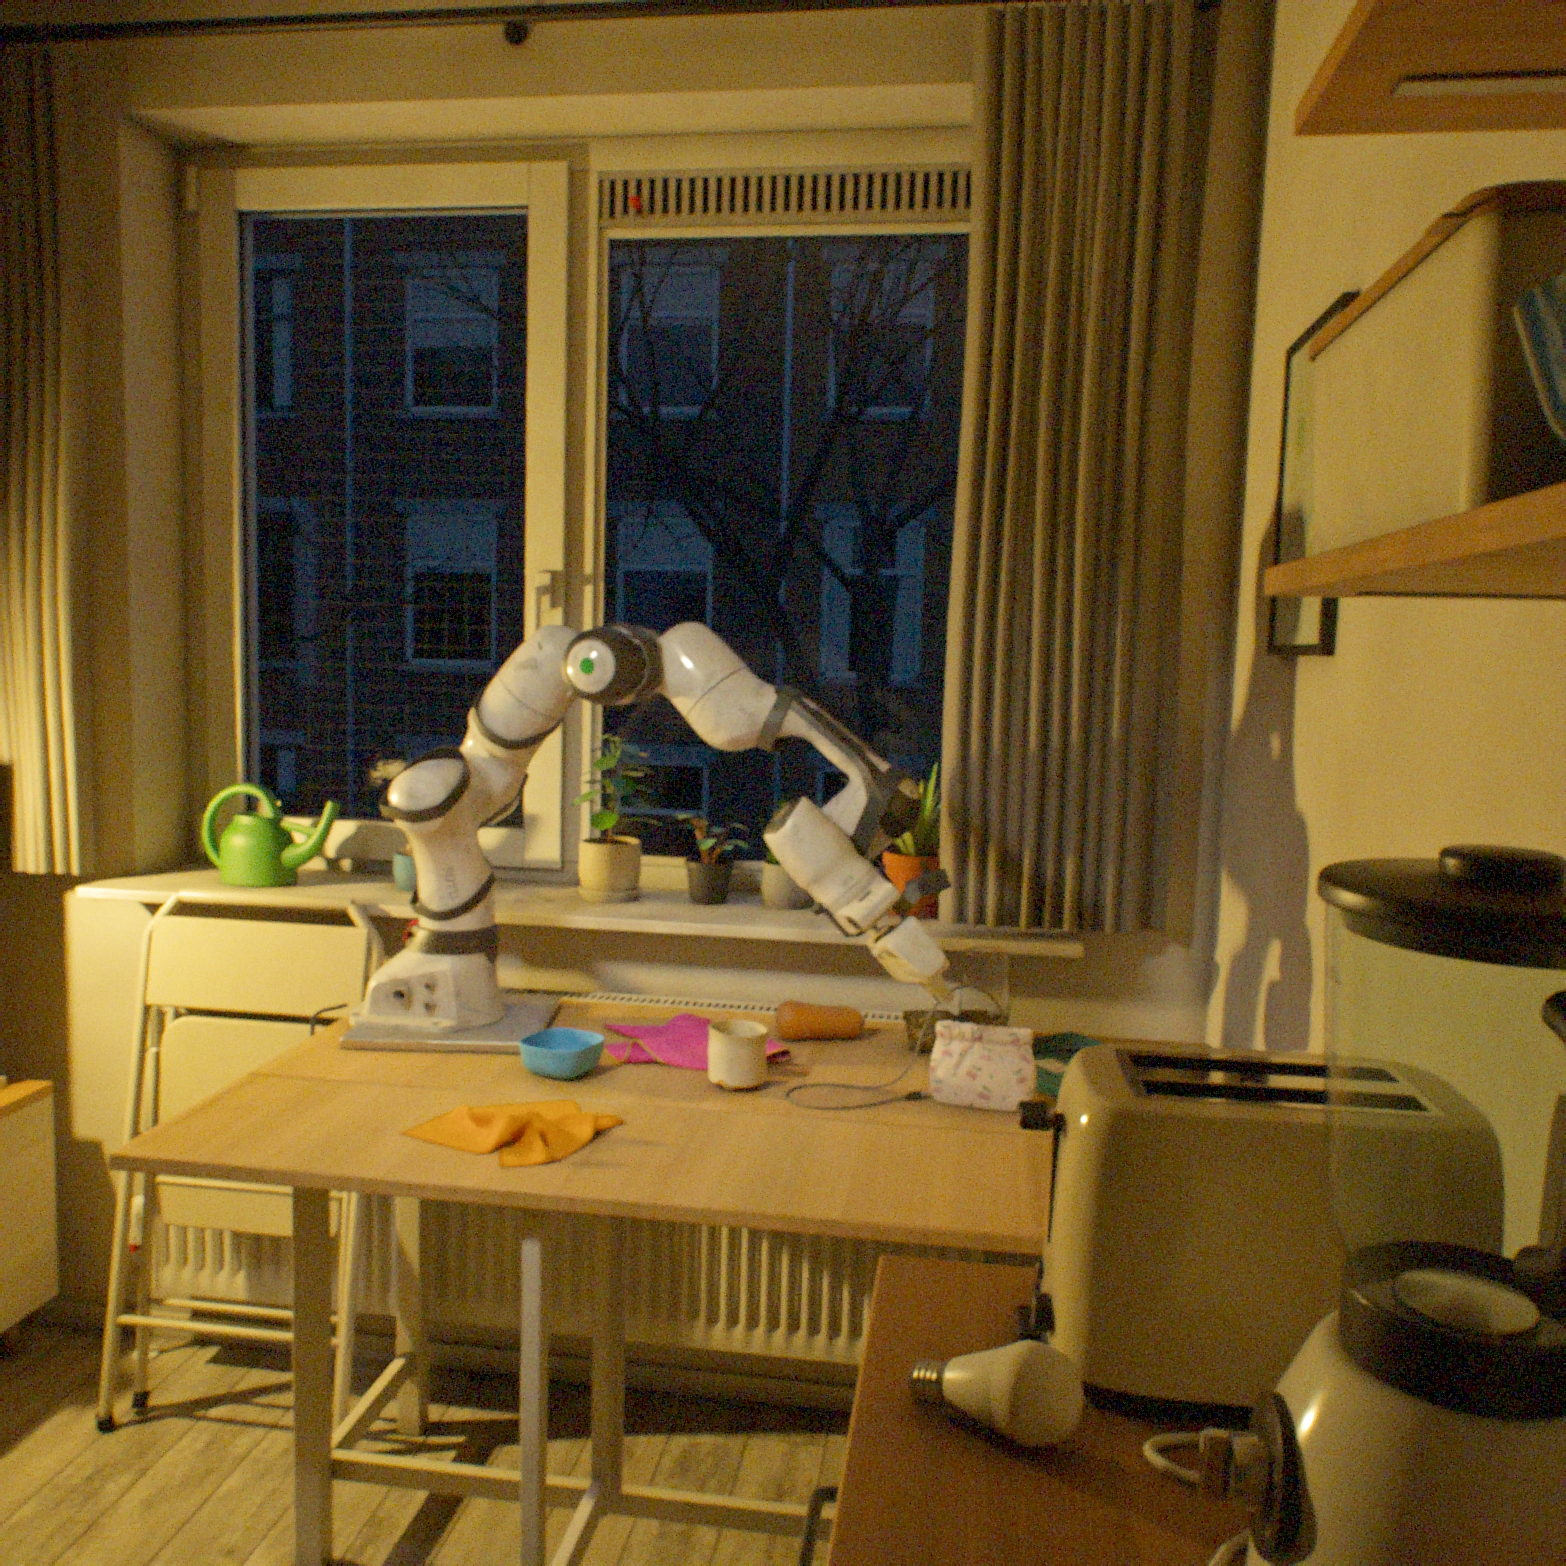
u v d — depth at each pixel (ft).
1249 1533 2.335
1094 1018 7.359
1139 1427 2.685
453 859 6.401
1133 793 6.952
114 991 8.228
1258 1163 2.634
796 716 5.905
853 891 5.608
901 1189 4.834
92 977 8.241
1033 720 6.936
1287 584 2.718
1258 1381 2.664
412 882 7.858
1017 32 6.647
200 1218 7.510
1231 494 6.986
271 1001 7.422
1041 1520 2.389
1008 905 7.069
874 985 7.522
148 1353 7.569
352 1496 6.880
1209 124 6.633
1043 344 6.778
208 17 7.540
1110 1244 2.701
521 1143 5.134
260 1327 8.271
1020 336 6.768
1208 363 6.939
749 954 7.611
